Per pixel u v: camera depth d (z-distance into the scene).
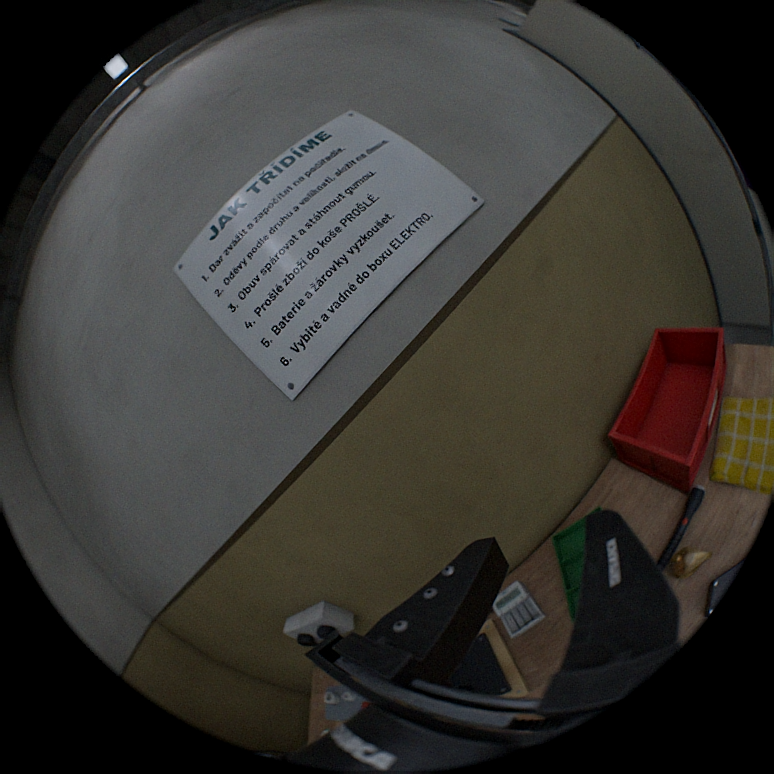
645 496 0.248
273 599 0.355
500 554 0.093
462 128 0.319
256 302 0.313
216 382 0.320
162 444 0.316
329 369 0.333
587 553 0.051
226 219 0.298
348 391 0.337
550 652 0.150
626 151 0.355
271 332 0.318
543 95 0.320
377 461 0.348
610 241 0.360
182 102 0.241
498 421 0.359
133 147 0.238
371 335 0.334
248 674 0.392
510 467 0.368
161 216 0.285
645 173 0.368
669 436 0.260
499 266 0.342
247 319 0.314
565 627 0.179
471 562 0.087
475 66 0.301
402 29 0.265
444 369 0.346
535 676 0.117
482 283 0.342
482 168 0.328
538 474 0.376
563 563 0.289
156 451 0.315
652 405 0.341
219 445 0.326
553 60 0.302
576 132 0.336
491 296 0.344
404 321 0.337
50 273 0.225
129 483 0.311
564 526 0.373
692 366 0.261
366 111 0.302
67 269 0.246
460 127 0.318
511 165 0.331
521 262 0.345
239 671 0.388
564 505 0.391
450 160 0.323
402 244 0.324
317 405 0.335
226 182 0.294
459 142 0.321
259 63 0.253
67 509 0.272
